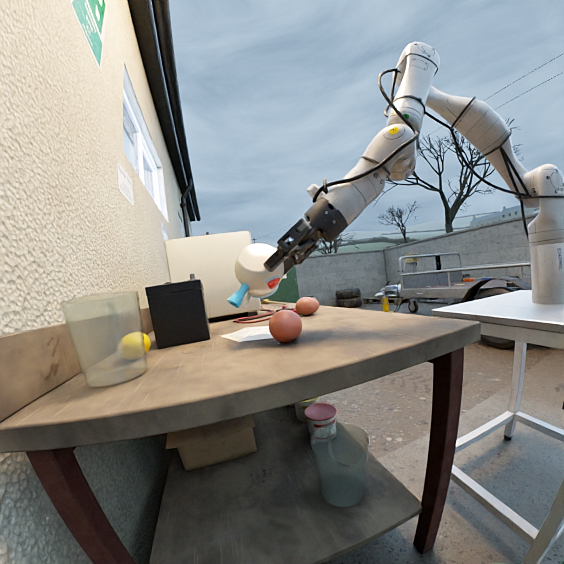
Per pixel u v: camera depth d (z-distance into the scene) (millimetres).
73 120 473
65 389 288
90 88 544
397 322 435
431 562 391
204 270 859
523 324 335
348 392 1399
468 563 353
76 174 515
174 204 2621
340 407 1243
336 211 375
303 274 5580
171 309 511
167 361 391
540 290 407
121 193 874
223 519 486
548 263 379
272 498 541
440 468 380
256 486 590
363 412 1153
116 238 796
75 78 445
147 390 262
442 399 373
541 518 367
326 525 440
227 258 877
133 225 1016
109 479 456
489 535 397
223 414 236
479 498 428
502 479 544
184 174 3248
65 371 328
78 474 239
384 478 542
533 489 459
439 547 421
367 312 609
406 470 719
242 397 240
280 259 396
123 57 819
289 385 252
